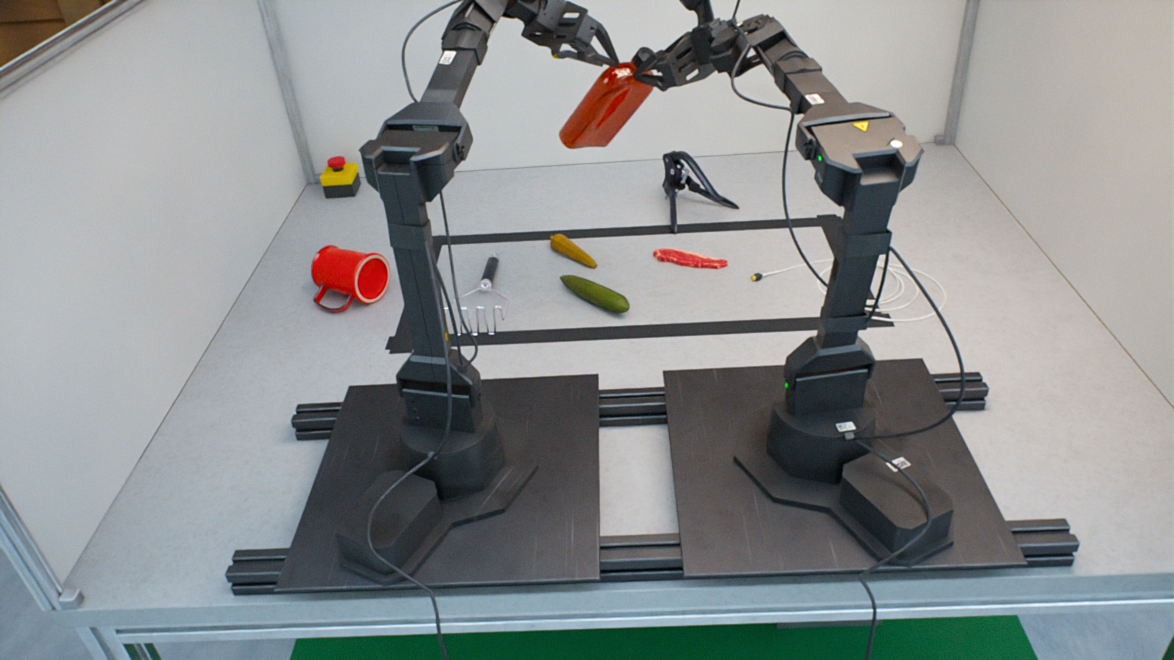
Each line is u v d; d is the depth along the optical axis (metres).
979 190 1.803
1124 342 1.350
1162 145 1.231
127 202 1.313
